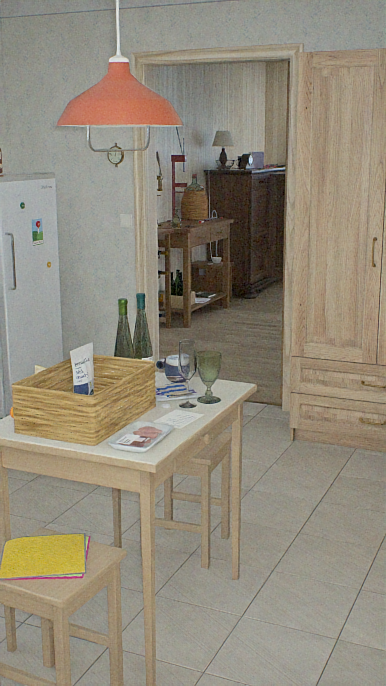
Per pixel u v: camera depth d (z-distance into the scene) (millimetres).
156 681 2471
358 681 2467
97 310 5335
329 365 4239
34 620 2788
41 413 2355
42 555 2294
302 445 4374
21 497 3751
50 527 3458
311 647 2633
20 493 3793
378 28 4252
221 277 7984
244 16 4521
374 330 4101
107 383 2714
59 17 4980
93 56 4946
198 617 2802
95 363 2715
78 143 5119
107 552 2322
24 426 2388
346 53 3861
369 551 3245
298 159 4066
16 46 5146
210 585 3002
